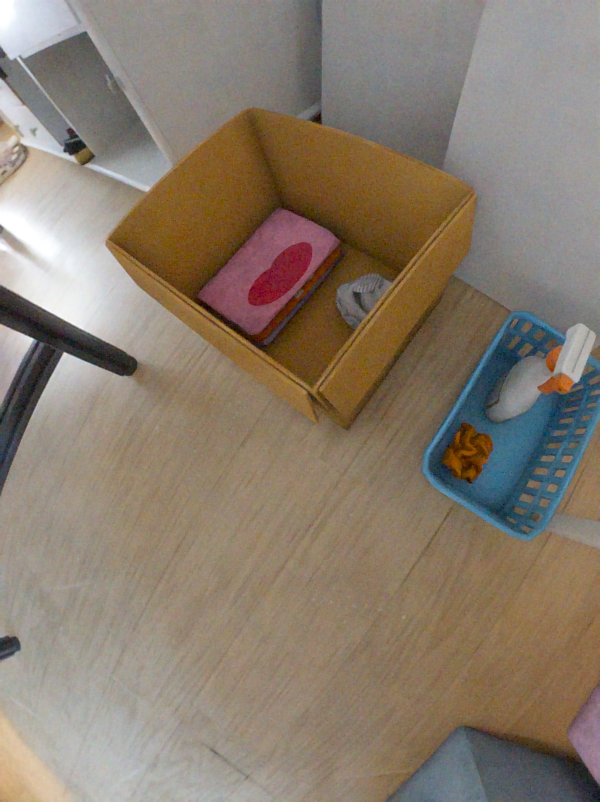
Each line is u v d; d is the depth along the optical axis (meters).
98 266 0.633
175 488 0.536
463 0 0.282
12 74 0.312
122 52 0.228
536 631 0.489
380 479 0.541
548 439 0.524
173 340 0.589
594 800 0.290
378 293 0.531
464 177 0.419
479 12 0.291
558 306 0.516
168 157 0.438
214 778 0.417
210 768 0.422
